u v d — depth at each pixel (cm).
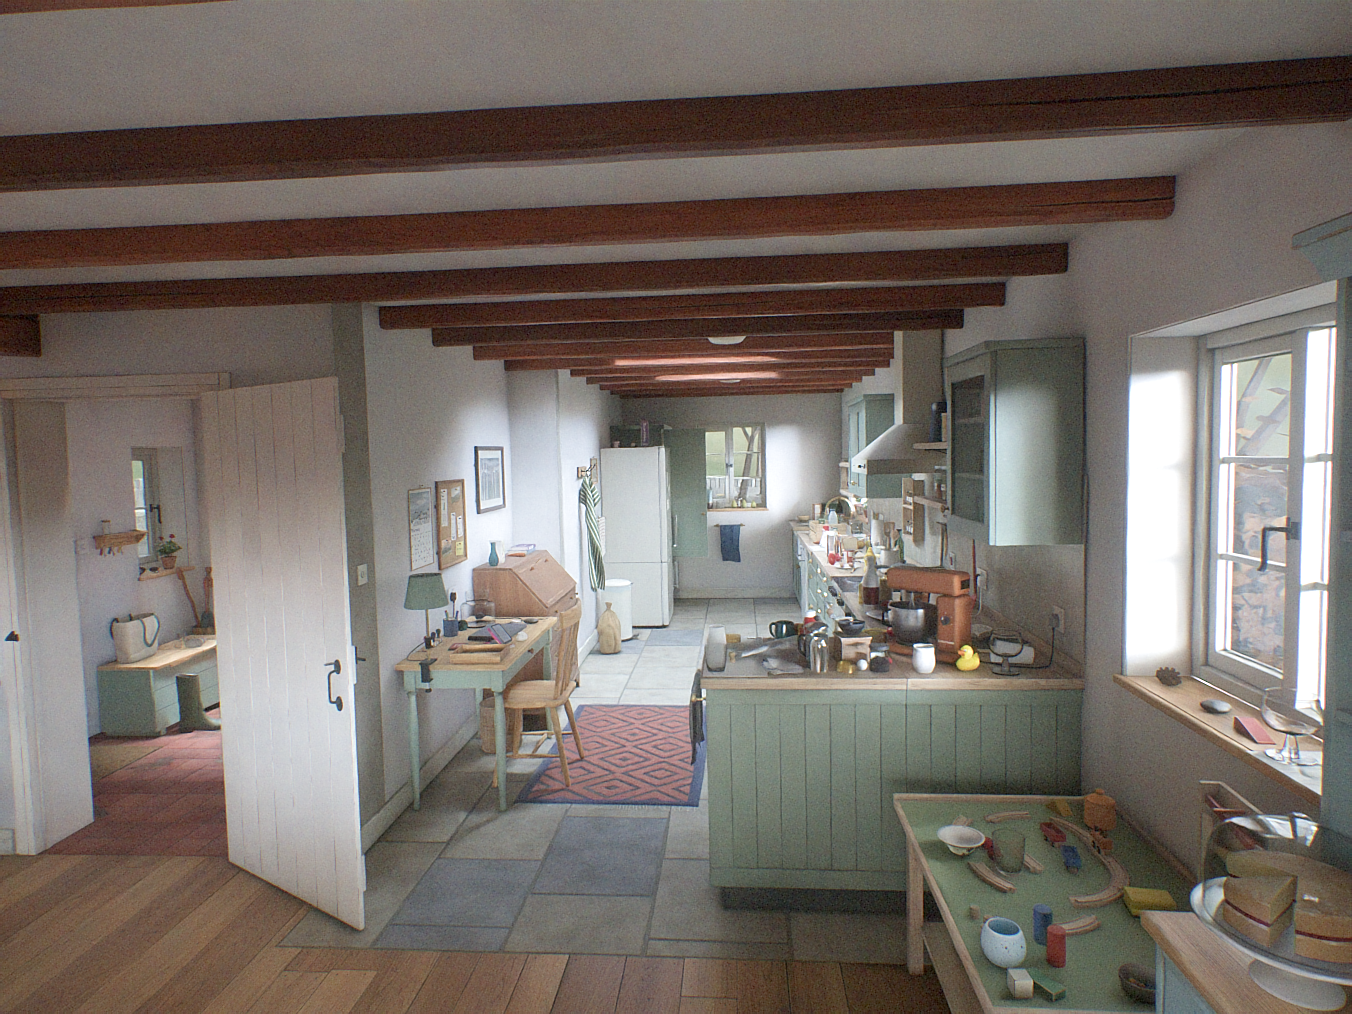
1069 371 276.1
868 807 292.3
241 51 141.6
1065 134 161.4
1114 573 258.5
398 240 238.0
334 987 265.5
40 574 365.4
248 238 241.4
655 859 342.9
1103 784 269.6
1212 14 136.5
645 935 290.0
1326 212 164.5
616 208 232.0
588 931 292.7
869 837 293.0
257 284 314.4
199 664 549.2
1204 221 206.6
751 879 297.1
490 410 550.4
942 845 236.8
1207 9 134.9
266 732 323.6
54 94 156.7
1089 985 174.9
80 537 510.2
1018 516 280.7
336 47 140.9
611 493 781.1
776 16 133.5
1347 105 153.9
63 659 377.0
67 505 380.6
